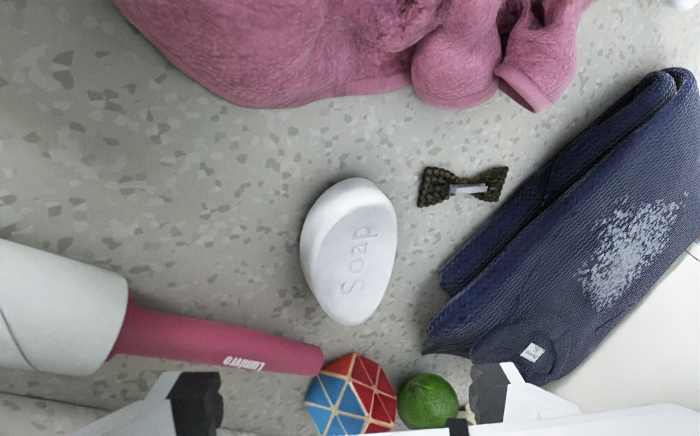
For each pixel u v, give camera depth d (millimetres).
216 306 230
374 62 214
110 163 158
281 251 243
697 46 414
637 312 615
